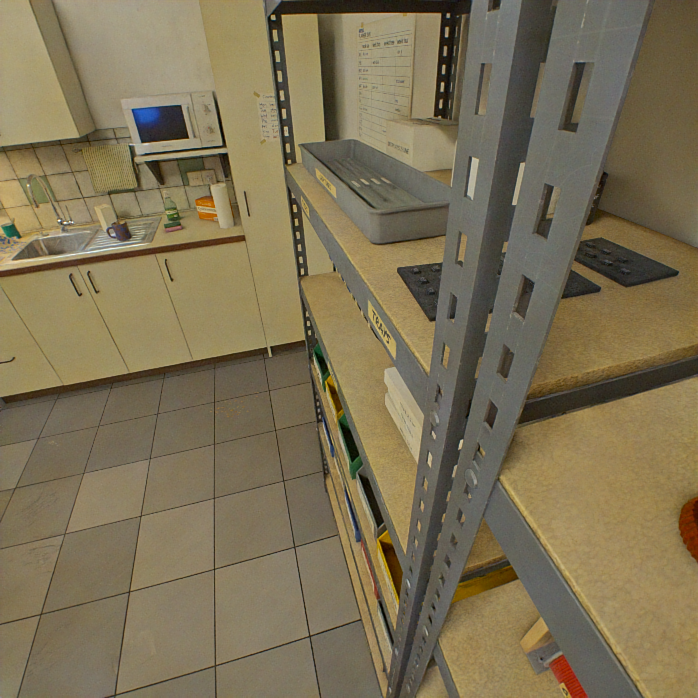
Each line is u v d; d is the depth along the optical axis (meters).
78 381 2.335
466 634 0.417
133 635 1.346
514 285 0.170
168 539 1.636
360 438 0.651
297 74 1.731
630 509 0.201
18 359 2.147
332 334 0.900
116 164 2.160
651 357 0.306
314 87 1.779
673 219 0.518
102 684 1.228
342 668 1.256
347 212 0.591
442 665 0.410
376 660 1.193
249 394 2.360
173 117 2.128
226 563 1.549
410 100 1.204
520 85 0.149
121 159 2.158
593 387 0.303
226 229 2.159
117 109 2.076
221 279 2.210
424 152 0.812
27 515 1.737
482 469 0.233
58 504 1.781
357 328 0.916
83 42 1.872
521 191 0.154
